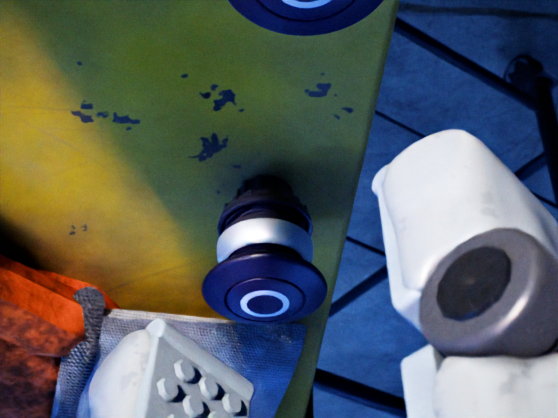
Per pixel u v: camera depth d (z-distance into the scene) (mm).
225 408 123
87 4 255
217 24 261
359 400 893
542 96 1444
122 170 308
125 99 283
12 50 268
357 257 1958
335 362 2289
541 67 1500
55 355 350
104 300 346
